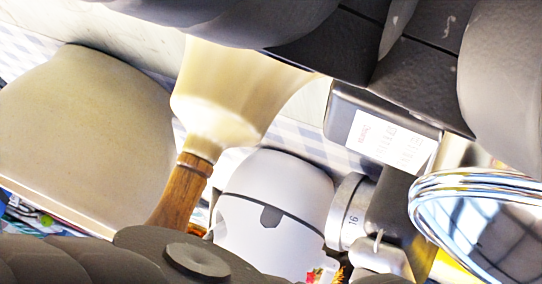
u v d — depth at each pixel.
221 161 0.624
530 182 0.137
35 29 0.491
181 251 0.065
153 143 0.460
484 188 0.144
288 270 0.480
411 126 0.269
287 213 0.484
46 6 0.434
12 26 0.508
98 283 0.053
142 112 0.461
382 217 0.376
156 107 0.478
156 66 0.454
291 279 0.482
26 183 0.409
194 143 0.304
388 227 0.373
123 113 0.448
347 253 0.616
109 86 0.455
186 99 0.299
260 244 0.476
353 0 0.054
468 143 0.157
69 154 0.420
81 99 0.439
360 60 0.056
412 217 0.183
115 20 0.406
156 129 0.467
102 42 0.455
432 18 0.055
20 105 0.435
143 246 0.064
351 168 0.481
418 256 0.410
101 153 0.429
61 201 0.411
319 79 0.362
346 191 0.436
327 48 0.054
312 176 0.499
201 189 0.304
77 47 0.474
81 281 0.051
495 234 0.150
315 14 0.051
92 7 0.402
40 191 0.409
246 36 0.051
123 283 0.054
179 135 0.601
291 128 0.455
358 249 0.373
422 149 0.285
